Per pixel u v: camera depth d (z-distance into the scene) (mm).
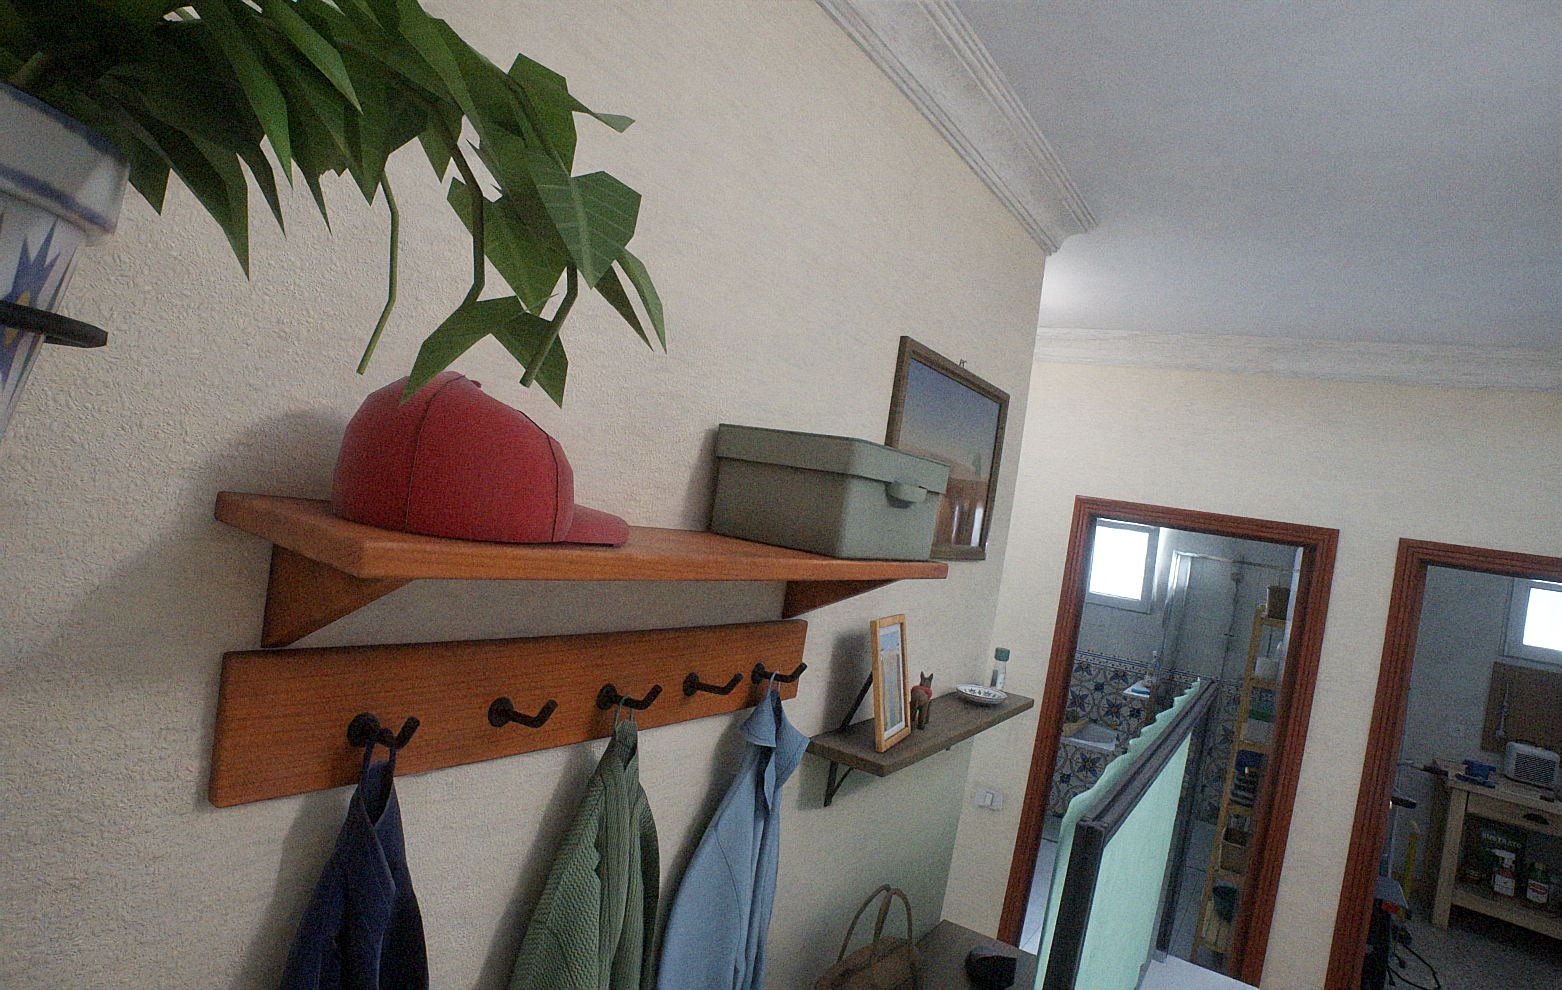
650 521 996
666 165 945
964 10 1298
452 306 743
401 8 233
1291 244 1997
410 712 729
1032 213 1895
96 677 536
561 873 856
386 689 707
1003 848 3309
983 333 1786
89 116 263
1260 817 2909
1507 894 4451
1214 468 3023
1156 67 1353
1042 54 1385
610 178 288
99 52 210
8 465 485
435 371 264
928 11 1266
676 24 927
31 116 172
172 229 545
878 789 1627
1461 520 2566
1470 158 1435
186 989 603
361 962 641
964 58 1388
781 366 1180
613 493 941
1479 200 1583
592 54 834
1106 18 1245
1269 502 2904
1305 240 1954
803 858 1410
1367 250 1936
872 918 1695
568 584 900
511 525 576
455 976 820
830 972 1349
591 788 891
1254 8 1147
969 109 1516
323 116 218
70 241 199
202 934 609
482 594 807
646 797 953
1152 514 3123
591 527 674
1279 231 1933
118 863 557
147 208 531
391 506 545
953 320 1648
